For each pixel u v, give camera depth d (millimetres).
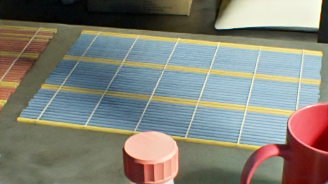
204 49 926
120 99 818
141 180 407
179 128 763
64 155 725
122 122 775
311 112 623
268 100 812
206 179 688
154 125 768
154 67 885
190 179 689
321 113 626
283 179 612
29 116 786
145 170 402
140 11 2047
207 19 2014
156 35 971
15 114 795
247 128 764
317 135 638
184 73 872
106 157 722
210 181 686
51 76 868
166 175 408
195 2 2122
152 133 424
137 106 804
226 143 737
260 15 1916
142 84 847
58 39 963
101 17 2031
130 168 407
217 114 786
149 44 941
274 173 696
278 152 583
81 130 766
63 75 870
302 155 572
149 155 404
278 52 917
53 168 706
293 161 585
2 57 913
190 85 844
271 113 789
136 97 820
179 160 716
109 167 707
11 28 988
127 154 406
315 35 1917
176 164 416
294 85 842
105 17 2031
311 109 621
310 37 1907
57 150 733
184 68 883
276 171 699
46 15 2046
